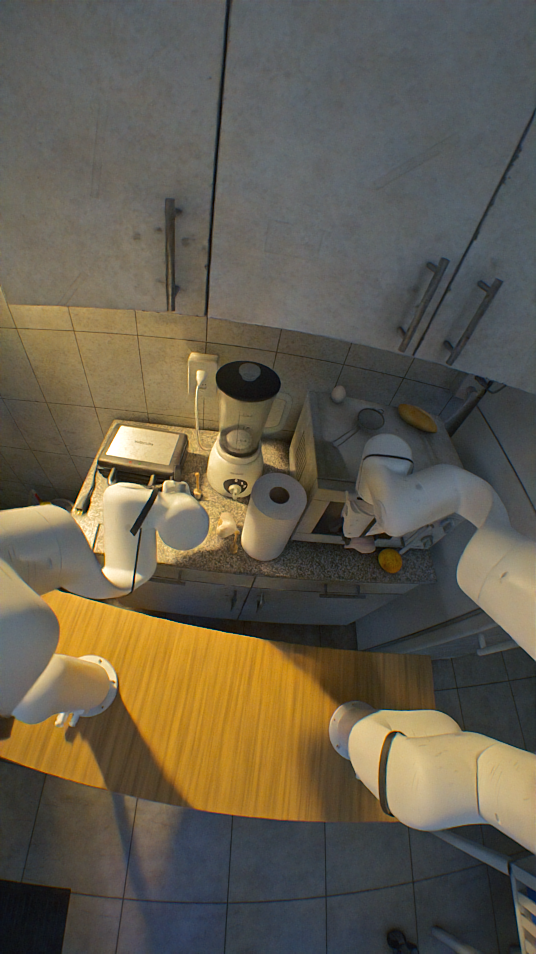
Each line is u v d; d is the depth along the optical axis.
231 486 0.868
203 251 0.384
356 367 0.876
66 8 0.172
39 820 0.833
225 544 0.838
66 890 0.715
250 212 0.343
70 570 0.260
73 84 0.224
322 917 0.770
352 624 1.565
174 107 0.251
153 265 0.398
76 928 0.651
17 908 0.644
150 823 0.907
